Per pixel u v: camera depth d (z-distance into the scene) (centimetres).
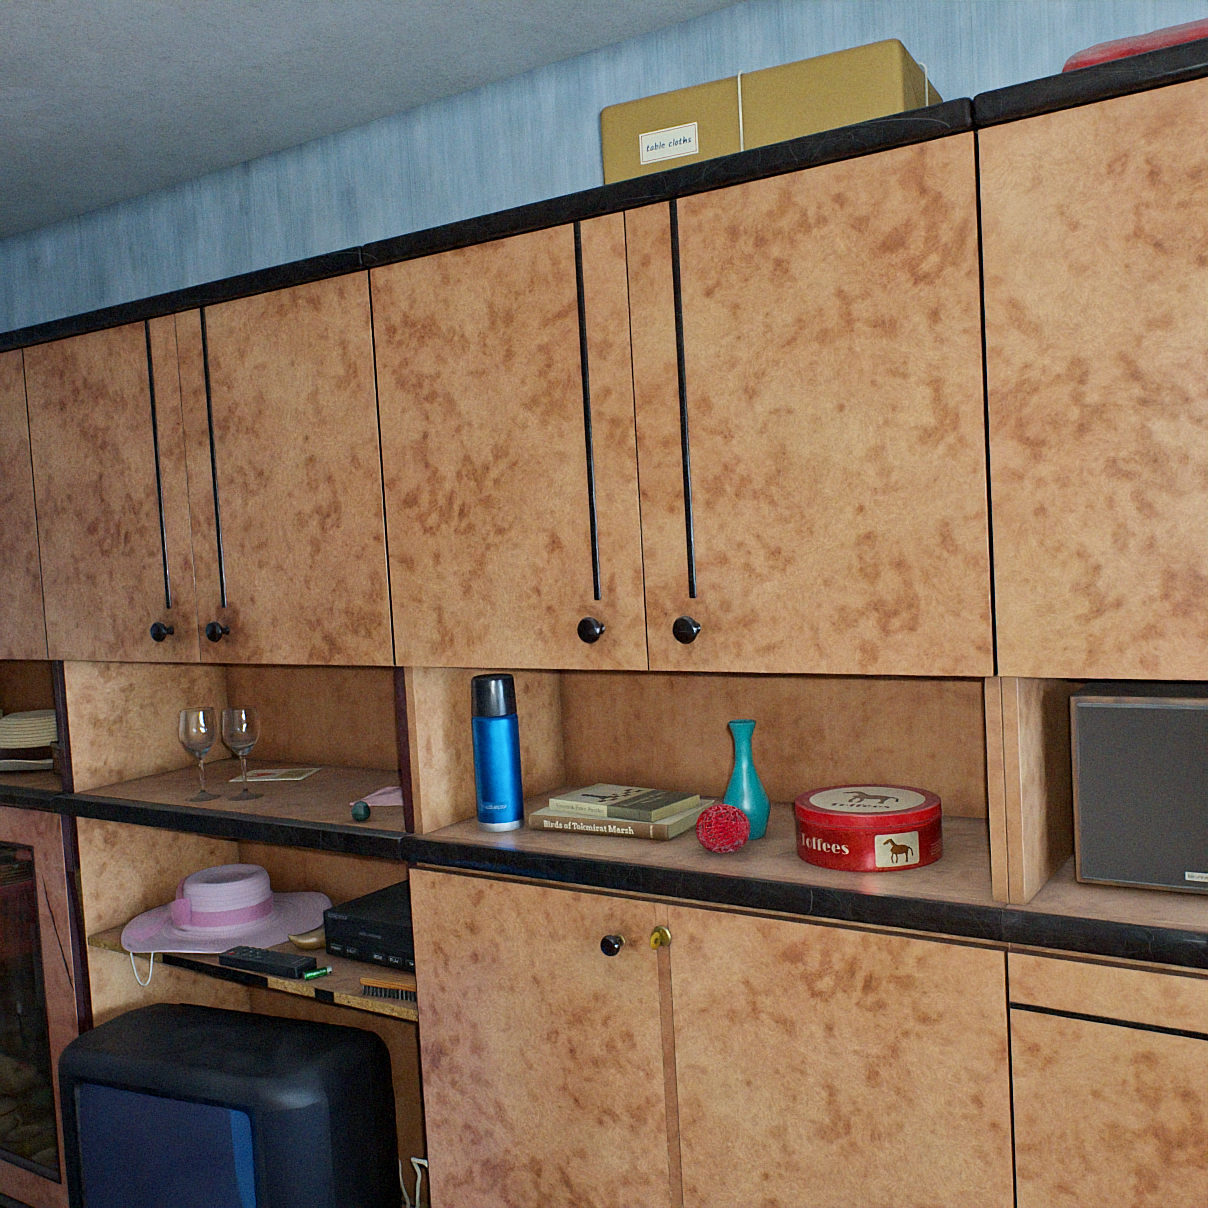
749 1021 155.6
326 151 241.4
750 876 154.4
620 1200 169.2
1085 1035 132.7
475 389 171.8
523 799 207.5
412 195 230.2
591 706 214.0
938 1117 142.7
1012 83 169.4
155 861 251.5
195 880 236.6
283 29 191.2
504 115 217.1
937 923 139.4
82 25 185.9
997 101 128.5
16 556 237.2
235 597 203.2
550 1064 174.1
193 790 231.9
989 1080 139.0
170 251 269.5
